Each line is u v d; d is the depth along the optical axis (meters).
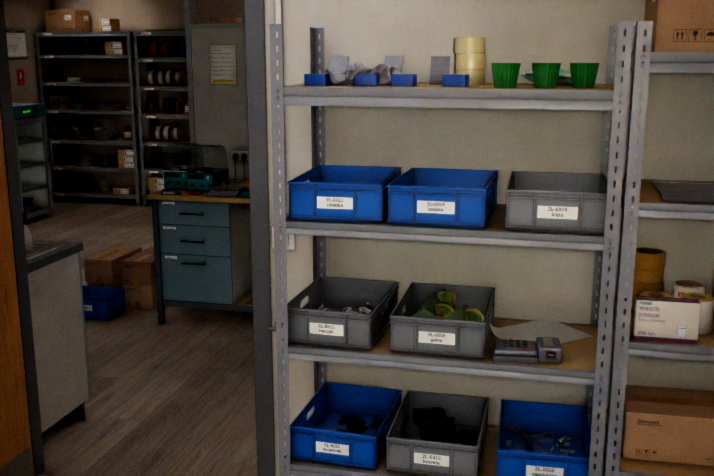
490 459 2.741
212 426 4.164
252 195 3.080
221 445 3.965
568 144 2.784
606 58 2.698
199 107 6.016
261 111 3.003
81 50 9.851
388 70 2.564
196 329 5.602
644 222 2.780
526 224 2.388
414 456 2.627
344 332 2.591
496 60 2.780
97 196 10.090
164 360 5.045
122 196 10.011
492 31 2.763
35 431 3.649
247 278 5.811
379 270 3.034
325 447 2.695
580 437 2.869
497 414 3.046
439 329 2.518
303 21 2.904
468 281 2.965
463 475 2.602
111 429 4.132
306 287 2.845
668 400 2.587
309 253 3.084
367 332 2.570
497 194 2.875
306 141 2.994
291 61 2.945
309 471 2.700
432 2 2.789
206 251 5.519
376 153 2.944
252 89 2.993
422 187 2.432
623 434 2.549
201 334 5.504
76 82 9.914
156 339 5.410
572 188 2.704
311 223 2.514
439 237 2.431
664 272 2.799
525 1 2.719
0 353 3.306
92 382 4.714
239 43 5.844
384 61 2.868
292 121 2.991
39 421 3.674
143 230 8.651
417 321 2.529
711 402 2.572
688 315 2.341
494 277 2.939
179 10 9.814
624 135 2.250
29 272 3.714
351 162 2.972
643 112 2.226
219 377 4.784
